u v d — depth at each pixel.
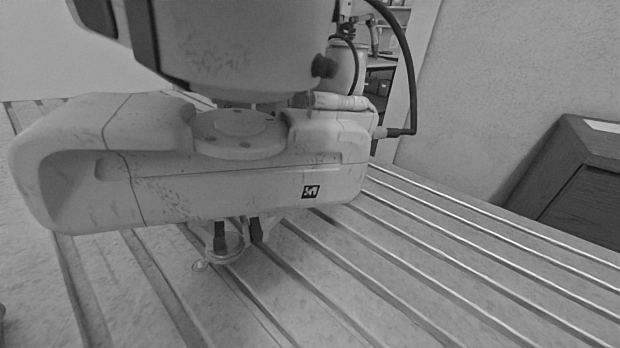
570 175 0.406
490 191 0.773
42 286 0.169
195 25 0.080
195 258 0.195
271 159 0.151
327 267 0.199
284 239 0.222
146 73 0.610
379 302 0.176
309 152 0.155
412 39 0.758
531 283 0.205
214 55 0.085
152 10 0.082
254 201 0.162
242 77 0.090
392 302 0.186
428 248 0.232
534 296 0.194
